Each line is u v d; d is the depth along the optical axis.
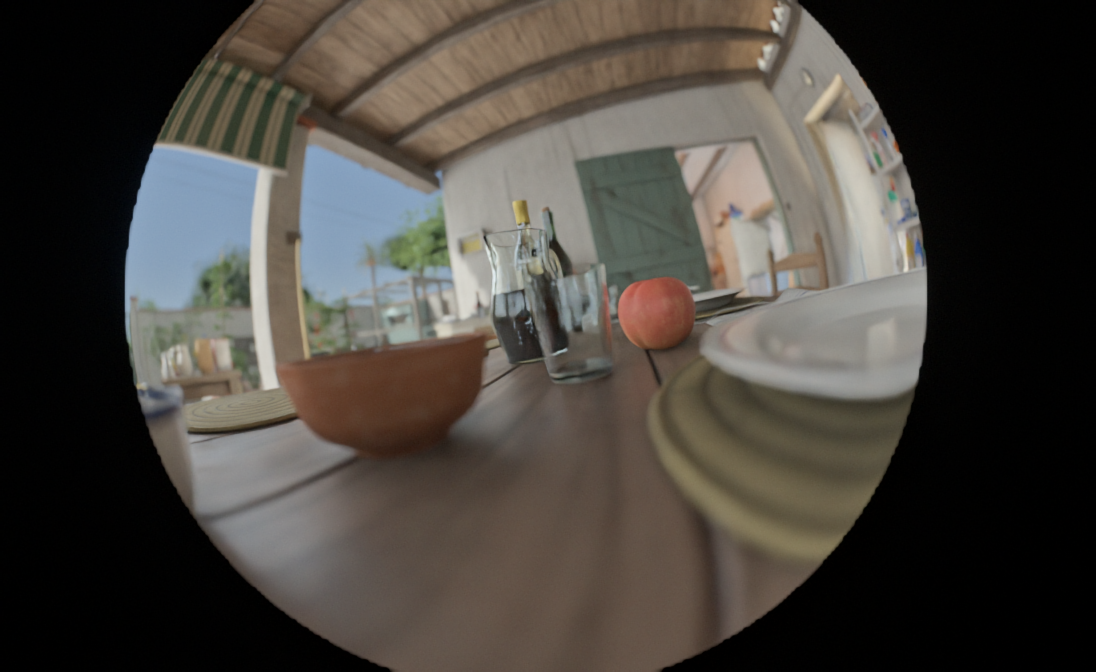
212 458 0.088
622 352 0.319
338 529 0.064
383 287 5.975
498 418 0.177
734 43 1.473
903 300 0.071
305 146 1.372
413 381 0.113
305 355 1.270
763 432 0.072
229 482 0.071
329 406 0.101
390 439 0.111
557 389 0.223
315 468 0.110
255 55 0.761
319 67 1.212
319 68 1.221
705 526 0.054
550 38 1.578
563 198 2.583
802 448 0.052
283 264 1.222
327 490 0.090
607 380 0.218
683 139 2.213
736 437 0.077
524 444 0.131
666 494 0.069
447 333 2.423
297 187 1.329
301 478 0.097
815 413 0.064
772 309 0.174
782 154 1.874
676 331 0.257
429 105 2.035
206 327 3.031
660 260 2.202
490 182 2.818
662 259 2.200
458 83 1.877
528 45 1.623
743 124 1.997
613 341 0.419
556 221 2.604
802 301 0.167
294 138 1.281
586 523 0.066
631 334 0.287
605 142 2.450
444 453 0.131
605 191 2.316
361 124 1.964
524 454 0.120
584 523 0.066
